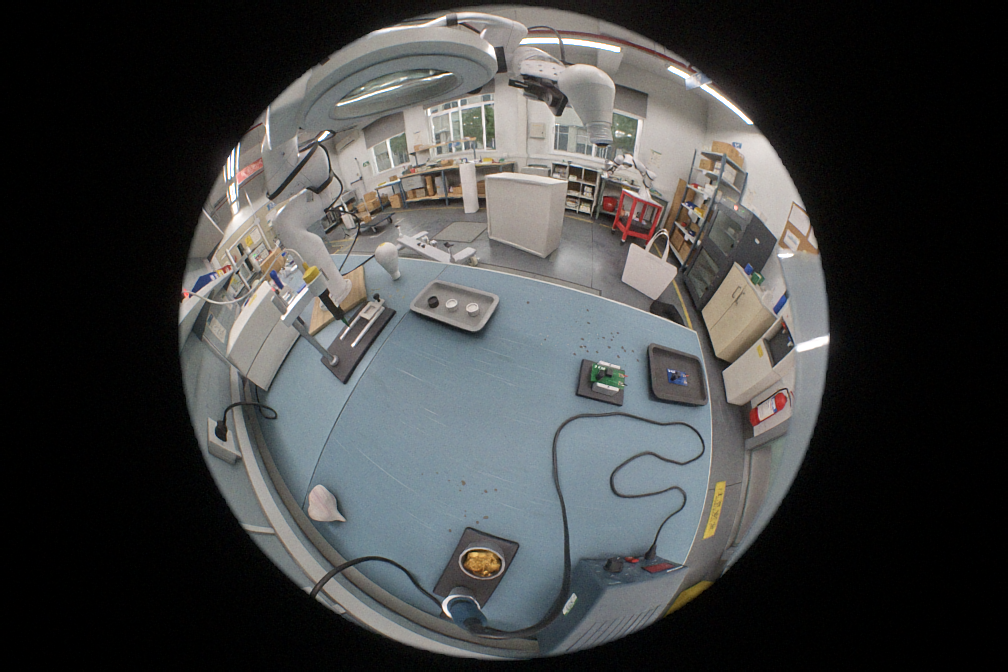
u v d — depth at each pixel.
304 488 0.138
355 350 0.313
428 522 0.160
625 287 1.604
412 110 1.943
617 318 0.359
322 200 0.246
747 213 0.455
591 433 0.234
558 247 2.012
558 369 0.298
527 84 0.092
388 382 0.286
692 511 0.111
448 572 0.105
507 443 0.233
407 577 0.090
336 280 0.381
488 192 1.700
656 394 0.240
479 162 2.647
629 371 0.287
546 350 0.320
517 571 0.115
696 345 0.308
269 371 0.246
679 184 1.674
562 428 0.239
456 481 0.201
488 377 0.294
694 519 0.098
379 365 0.306
